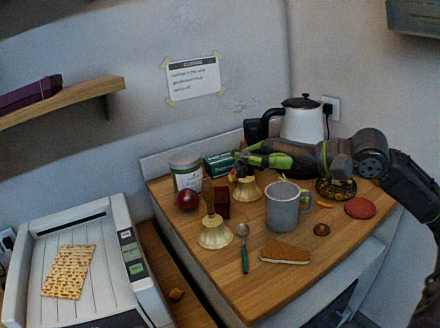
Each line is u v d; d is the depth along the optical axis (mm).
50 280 412
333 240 501
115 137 743
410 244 694
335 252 469
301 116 685
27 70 523
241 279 445
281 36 930
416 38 494
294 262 458
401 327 737
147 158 805
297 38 908
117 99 707
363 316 962
